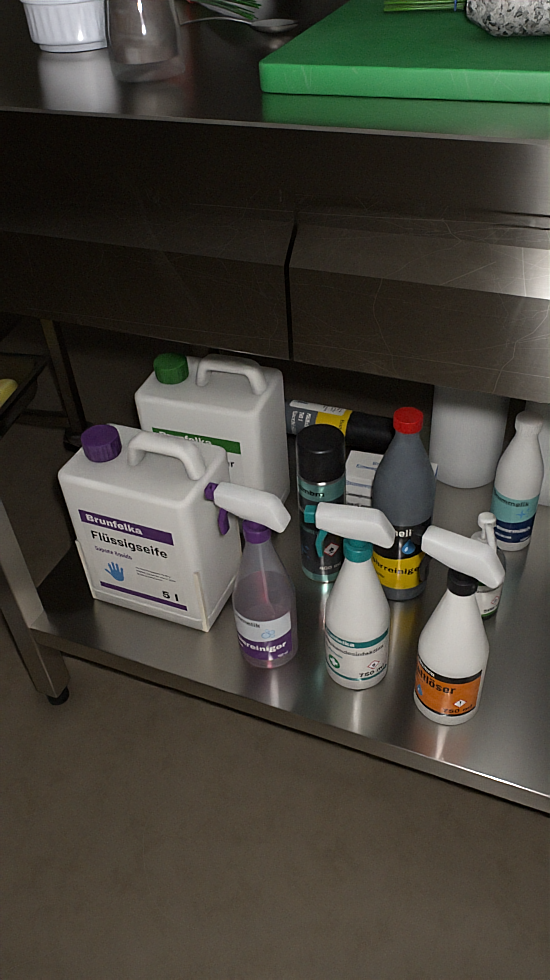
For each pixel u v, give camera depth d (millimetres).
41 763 1160
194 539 965
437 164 456
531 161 436
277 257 576
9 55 674
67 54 663
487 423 1185
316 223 567
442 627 859
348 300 571
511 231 517
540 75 469
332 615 929
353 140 467
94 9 648
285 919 976
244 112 502
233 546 1087
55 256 652
